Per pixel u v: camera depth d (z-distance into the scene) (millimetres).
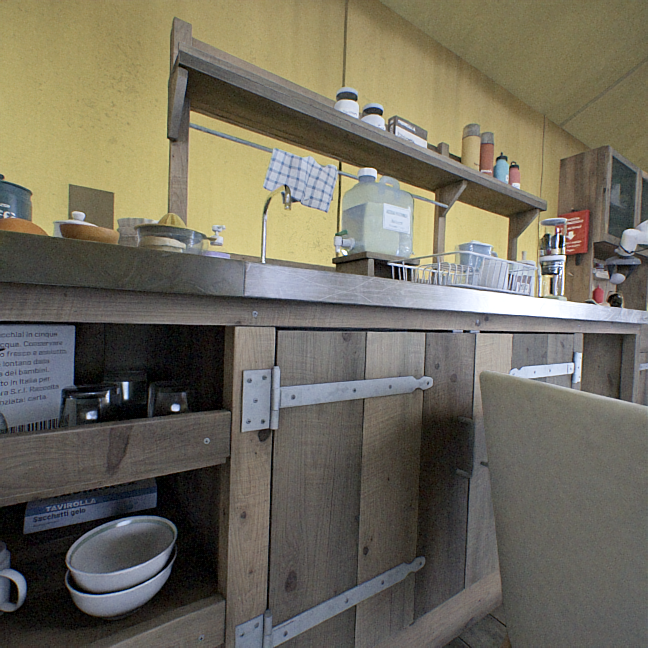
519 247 2132
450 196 1483
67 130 924
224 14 1129
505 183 1573
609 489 337
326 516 626
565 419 372
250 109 1002
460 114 1783
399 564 733
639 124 2465
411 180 1463
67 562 512
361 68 1436
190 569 643
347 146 1196
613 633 349
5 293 381
